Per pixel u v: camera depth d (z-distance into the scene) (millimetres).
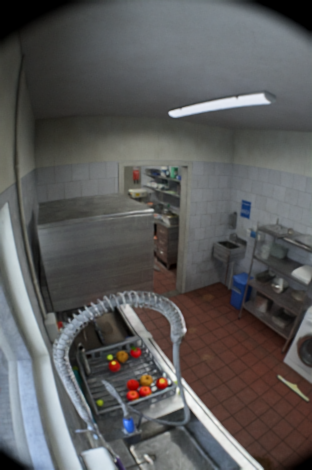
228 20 434
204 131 3030
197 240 3640
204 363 2464
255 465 681
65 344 419
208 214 3567
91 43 613
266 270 3015
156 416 1062
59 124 2163
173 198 5277
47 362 791
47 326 976
